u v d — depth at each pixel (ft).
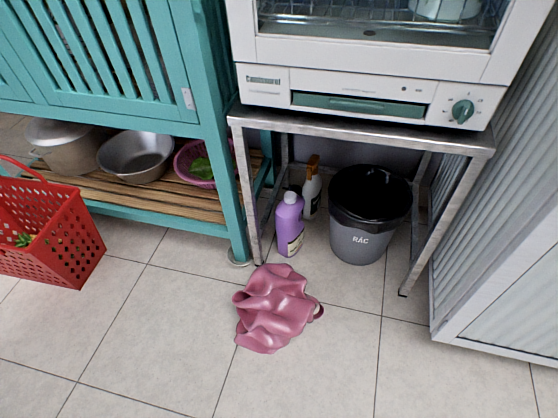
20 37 2.203
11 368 3.184
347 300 3.496
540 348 2.581
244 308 3.130
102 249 3.918
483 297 2.217
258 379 3.044
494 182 2.241
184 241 4.052
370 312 3.404
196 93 2.187
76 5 1.949
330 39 1.798
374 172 3.471
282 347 3.212
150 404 2.947
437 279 3.075
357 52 1.802
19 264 3.297
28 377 3.127
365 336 3.254
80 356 3.232
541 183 1.686
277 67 1.991
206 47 2.002
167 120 2.448
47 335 3.376
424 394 2.918
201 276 3.739
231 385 3.020
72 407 2.955
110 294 3.639
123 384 3.059
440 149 2.034
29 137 3.632
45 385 3.078
